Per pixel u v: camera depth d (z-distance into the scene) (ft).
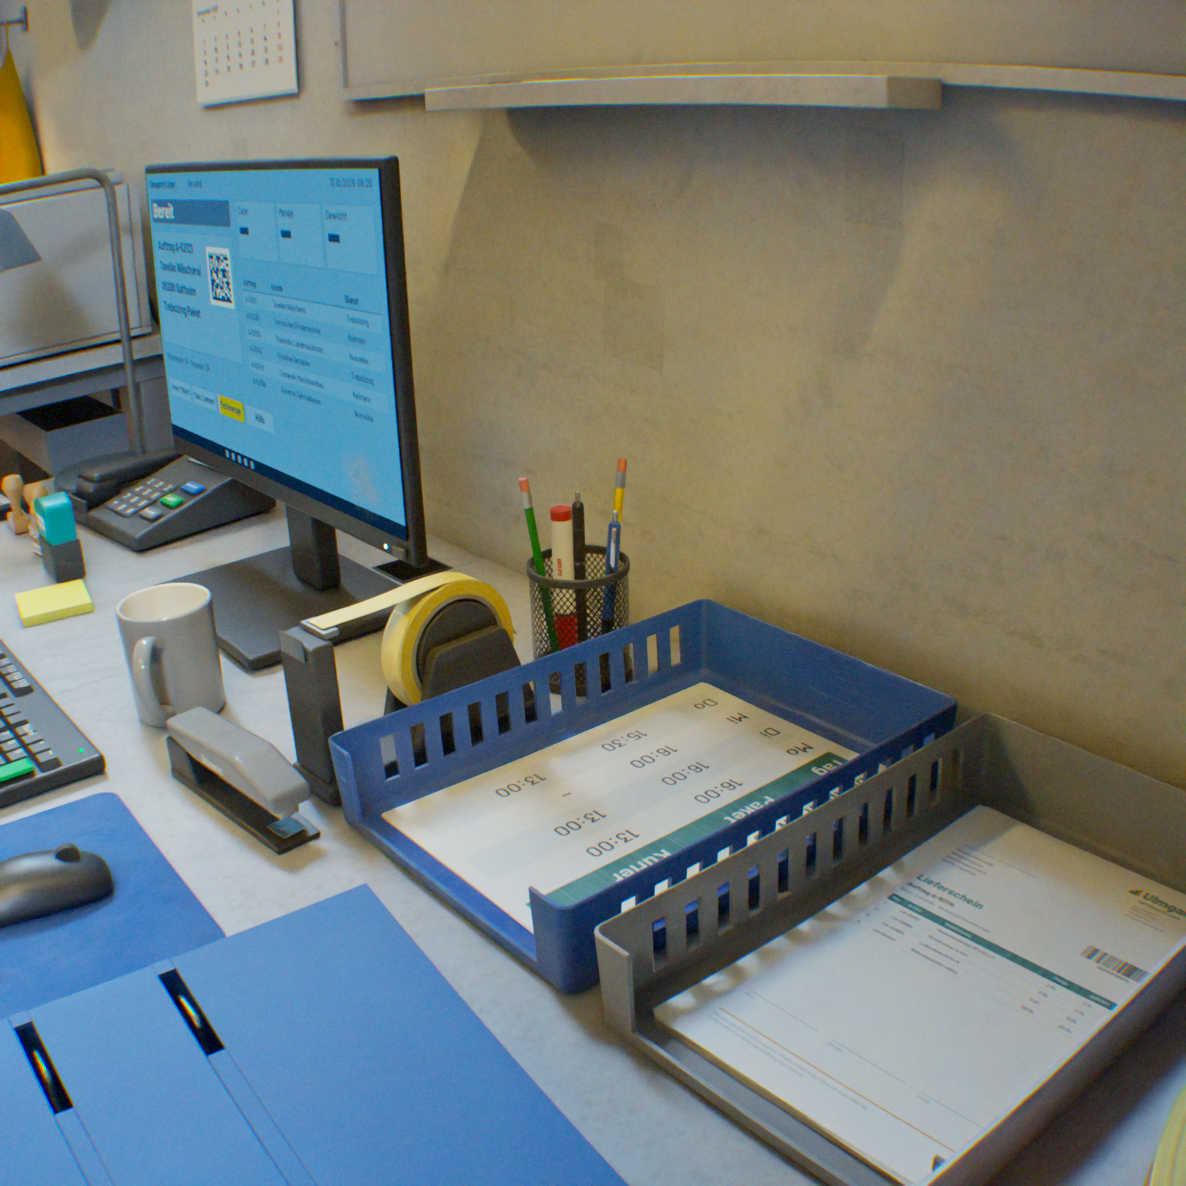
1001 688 2.800
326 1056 1.859
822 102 2.429
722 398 3.270
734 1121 1.949
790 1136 1.890
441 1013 1.956
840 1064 2.010
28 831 2.800
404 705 3.146
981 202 2.487
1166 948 2.190
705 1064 2.065
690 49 2.933
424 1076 1.846
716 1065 2.060
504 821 2.803
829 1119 1.892
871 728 3.027
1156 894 2.351
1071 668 2.630
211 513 4.726
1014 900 2.388
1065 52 2.169
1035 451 2.563
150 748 3.197
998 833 2.612
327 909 2.125
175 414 4.400
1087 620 2.566
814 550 3.159
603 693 3.264
